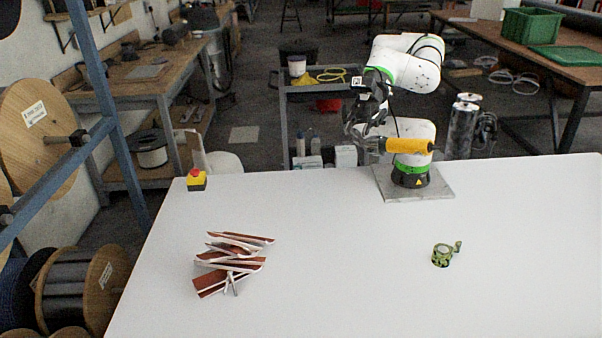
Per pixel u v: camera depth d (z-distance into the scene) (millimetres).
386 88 1100
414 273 1094
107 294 1517
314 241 1230
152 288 1082
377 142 971
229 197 1464
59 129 1263
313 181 1540
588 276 1053
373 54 1181
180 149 3141
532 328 921
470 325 937
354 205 1389
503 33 3117
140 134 2937
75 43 2539
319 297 1034
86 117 2681
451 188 1459
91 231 2569
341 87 2354
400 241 1213
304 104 4458
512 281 1052
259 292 1056
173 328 964
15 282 1429
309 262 1149
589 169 1537
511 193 1414
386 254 1166
